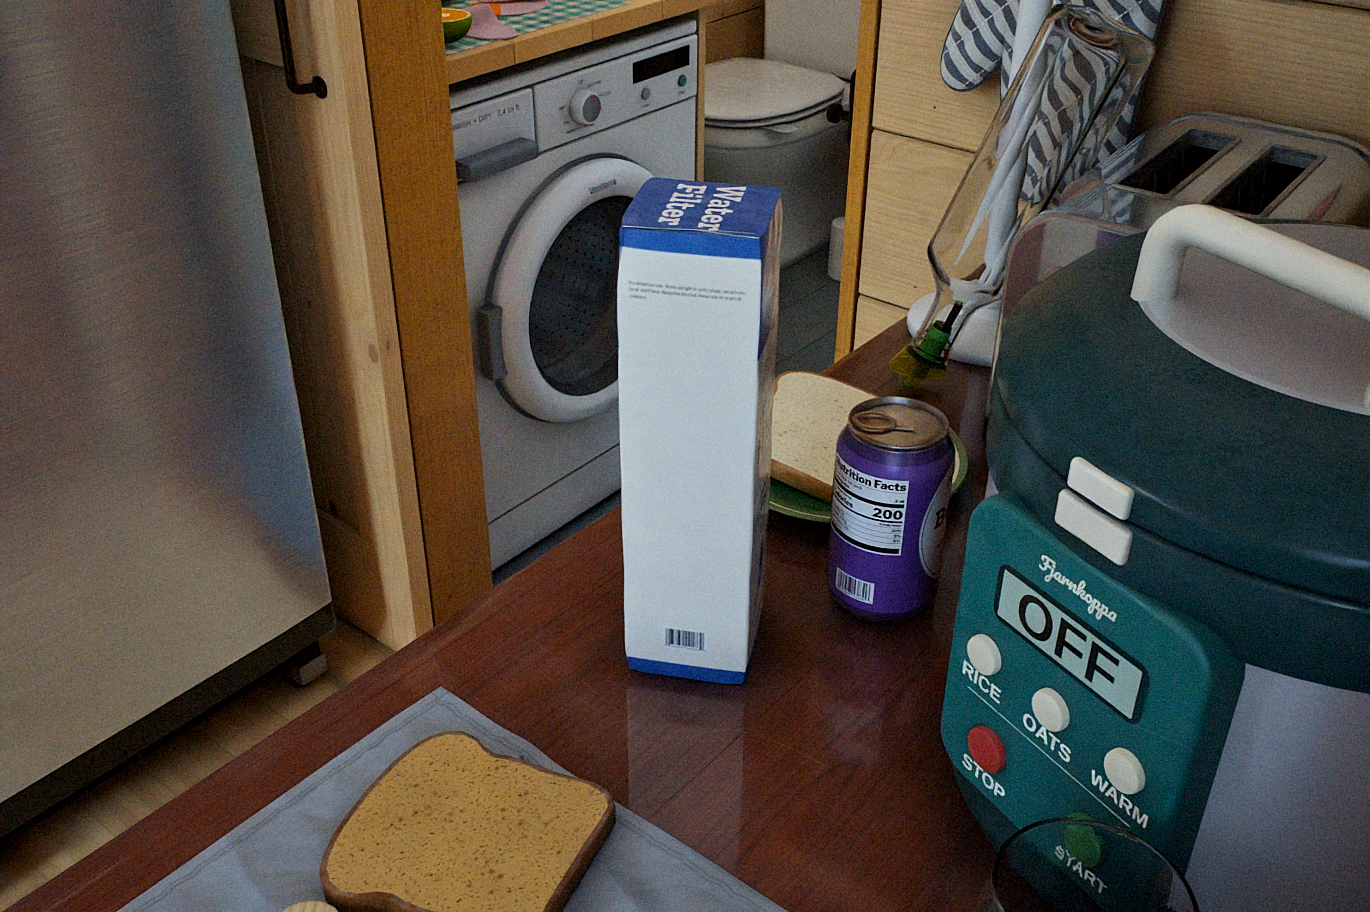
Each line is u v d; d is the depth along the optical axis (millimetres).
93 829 1818
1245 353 482
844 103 3257
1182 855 510
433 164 1777
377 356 1800
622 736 690
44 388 1483
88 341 1506
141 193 1496
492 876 594
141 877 610
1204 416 460
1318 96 973
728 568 682
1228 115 986
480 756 657
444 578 2086
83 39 1385
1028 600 525
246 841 627
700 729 695
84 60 1393
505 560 2304
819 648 751
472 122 1889
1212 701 462
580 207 2073
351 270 1754
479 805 630
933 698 717
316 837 630
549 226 2030
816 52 3429
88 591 1619
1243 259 478
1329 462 437
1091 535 483
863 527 731
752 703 712
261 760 674
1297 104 984
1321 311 507
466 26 1836
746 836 634
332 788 656
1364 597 429
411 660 740
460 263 1879
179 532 1696
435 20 1697
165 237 1538
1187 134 960
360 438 1916
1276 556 436
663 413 640
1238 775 487
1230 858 506
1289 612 443
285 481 1810
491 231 2000
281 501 1816
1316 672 449
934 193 1211
